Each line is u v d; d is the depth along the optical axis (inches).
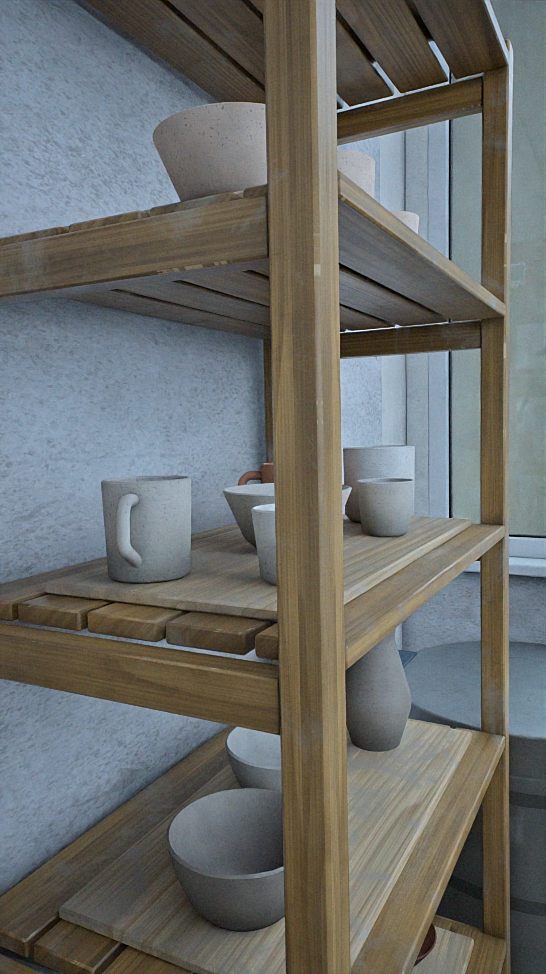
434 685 56.88
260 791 29.91
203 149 22.28
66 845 32.78
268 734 37.12
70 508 32.54
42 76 30.73
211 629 21.23
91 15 33.35
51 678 22.72
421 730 41.77
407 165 75.84
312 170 16.96
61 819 32.46
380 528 34.35
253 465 47.76
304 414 17.59
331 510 18.08
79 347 32.89
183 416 40.39
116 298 31.44
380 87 40.76
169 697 20.55
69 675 22.34
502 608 41.40
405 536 34.65
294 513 17.96
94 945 25.83
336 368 18.21
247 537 30.90
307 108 16.89
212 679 19.78
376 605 23.44
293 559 18.08
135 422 36.59
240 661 20.30
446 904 52.13
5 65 28.99
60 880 29.55
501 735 41.98
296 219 17.25
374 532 34.54
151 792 36.36
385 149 70.42
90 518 33.73
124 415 35.81
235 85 40.08
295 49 16.91
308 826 18.54
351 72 38.96
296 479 17.85
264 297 32.00
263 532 24.21
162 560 25.33
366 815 32.90
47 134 31.00
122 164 35.40
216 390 43.46
